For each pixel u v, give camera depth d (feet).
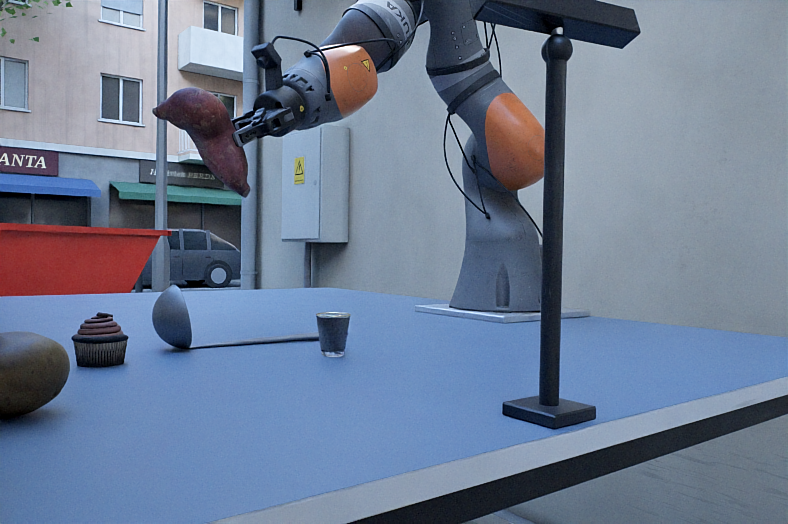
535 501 7.197
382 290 9.479
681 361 2.942
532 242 4.795
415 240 8.871
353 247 10.085
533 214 7.218
